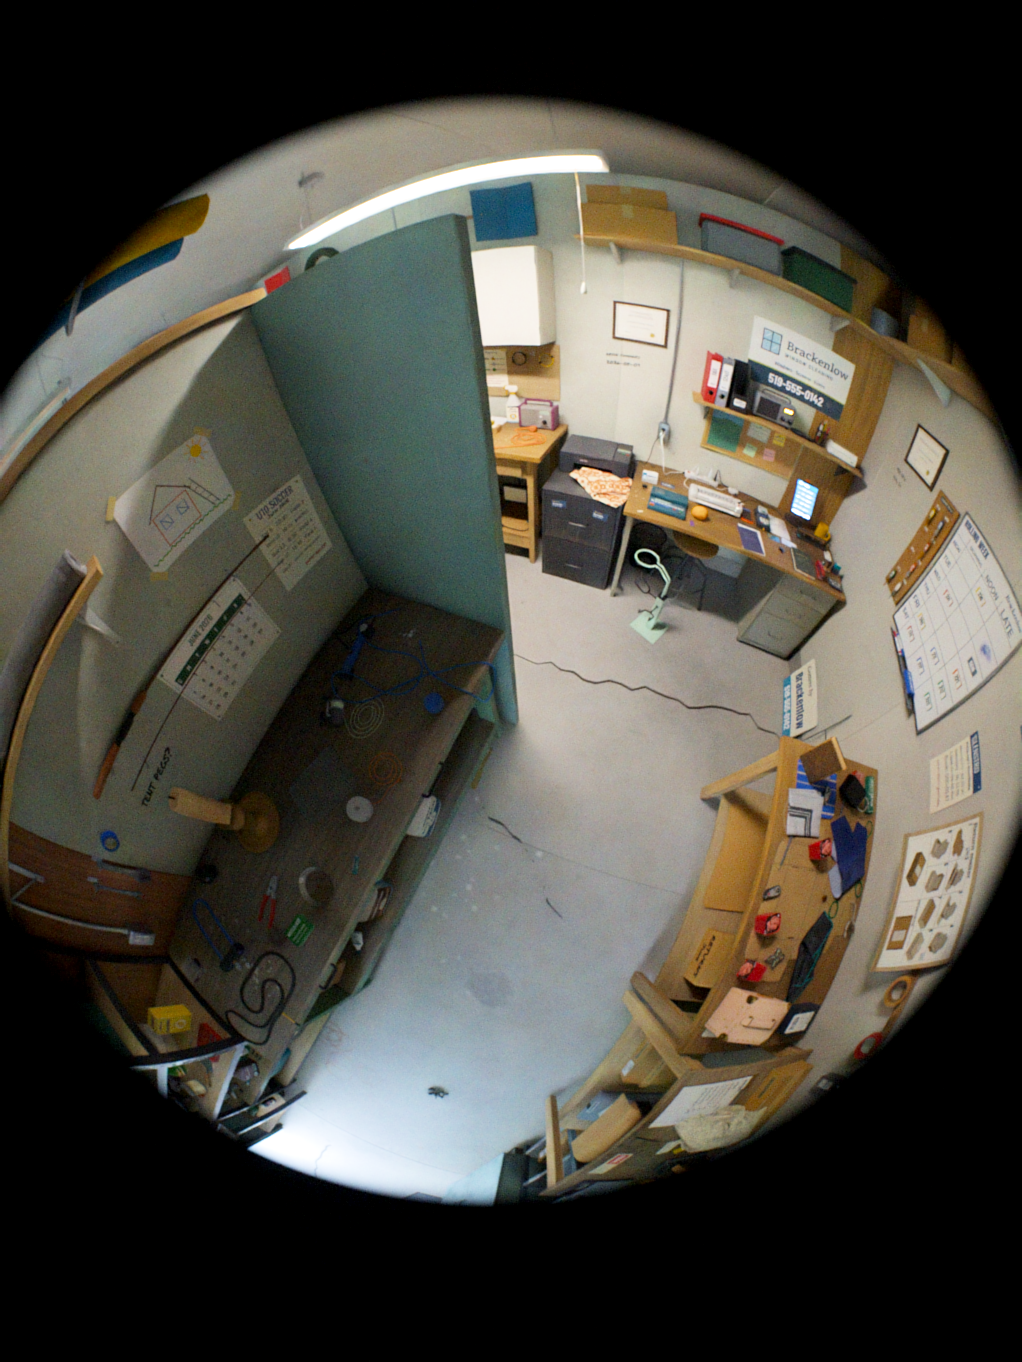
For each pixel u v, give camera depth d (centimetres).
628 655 200.4
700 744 165.4
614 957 112.0
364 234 94.1
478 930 127.1
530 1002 102.8
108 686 42.0
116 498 33.7
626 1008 93.6
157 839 55.1
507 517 242.7
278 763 89.0
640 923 120.0
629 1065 57.2
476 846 150.9
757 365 102.5
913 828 38.9
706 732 168.5
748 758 155.9
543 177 46.1
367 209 37.3
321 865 72.4
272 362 51.2
